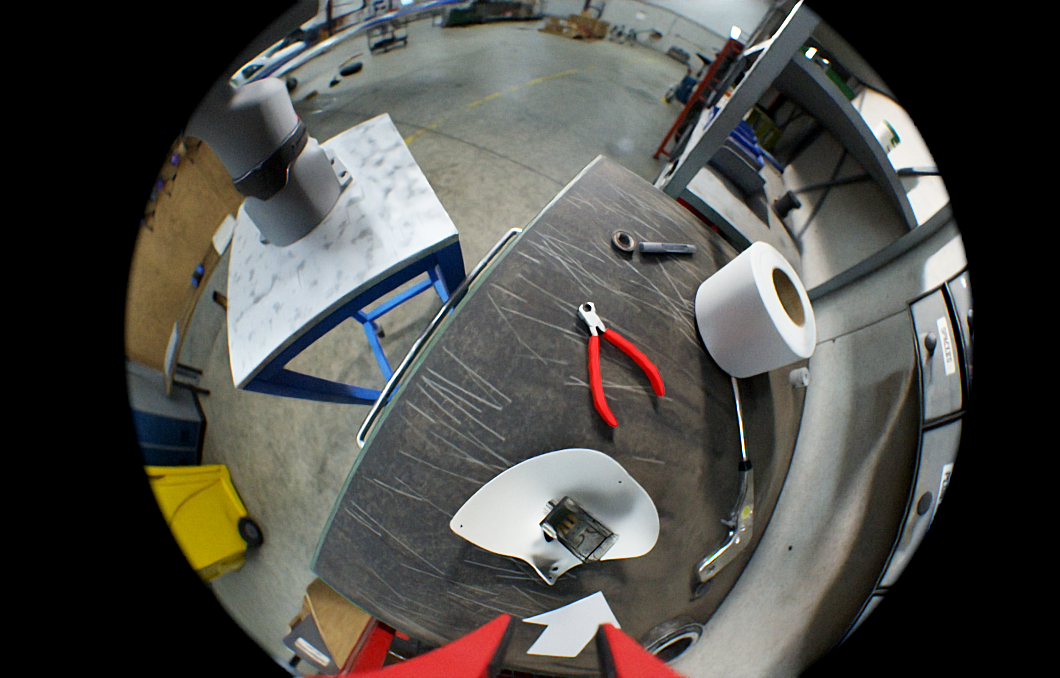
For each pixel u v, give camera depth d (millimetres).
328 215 252
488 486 199
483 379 244
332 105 1532
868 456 145
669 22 3824
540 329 268
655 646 152
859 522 97
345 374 1018
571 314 279
